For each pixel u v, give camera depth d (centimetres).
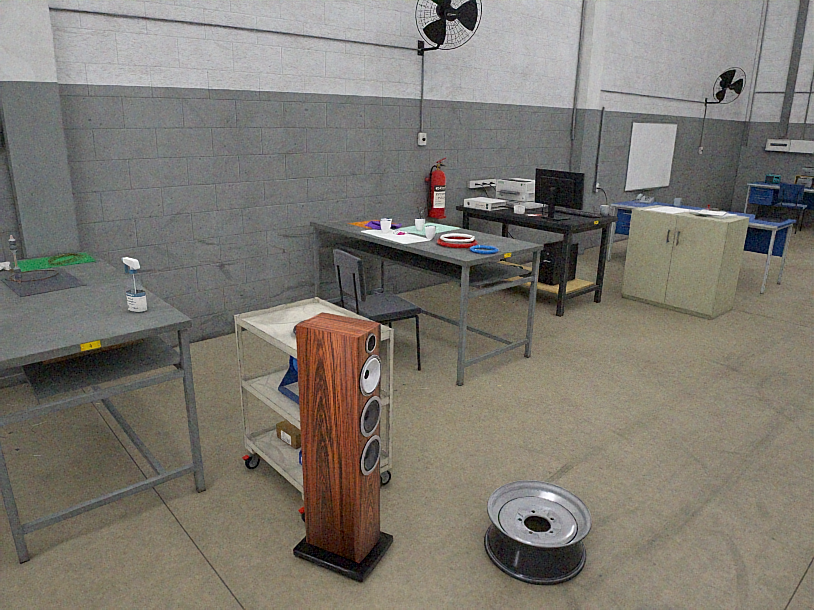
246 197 438.5
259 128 432.1
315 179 476.2
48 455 285.7
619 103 767.6
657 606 202.3
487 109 595.8
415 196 556.4
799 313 535.3
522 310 528.6
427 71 529.4
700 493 266.9
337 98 471.7
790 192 952.6
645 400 358.9
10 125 313.9
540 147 671.8
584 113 693.2
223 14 393.3
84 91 347.7
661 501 261.1
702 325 497.5
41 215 335.3
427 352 428.4
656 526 244.4
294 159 458.5
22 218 328.9
